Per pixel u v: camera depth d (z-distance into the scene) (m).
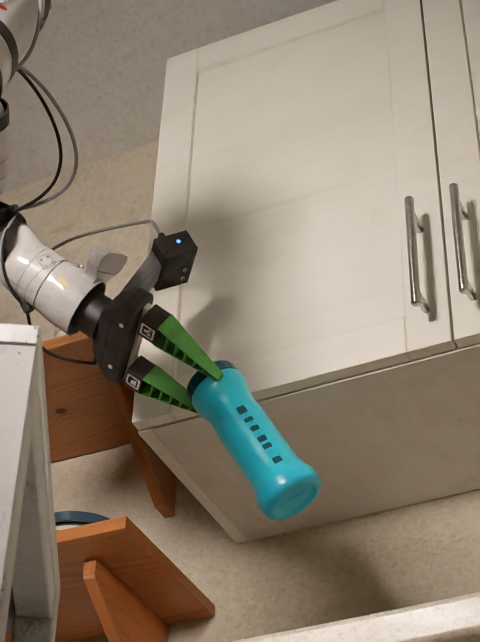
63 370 2.054
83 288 1.637
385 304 1.719
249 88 2.092
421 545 1.856
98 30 2.429
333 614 1.850
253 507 1.912
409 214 1.718
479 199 1.745
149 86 2.527
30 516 0.939
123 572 1.840
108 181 2.617
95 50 2.464
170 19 2.408
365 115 1.943
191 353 1.600
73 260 2.523
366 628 1.075
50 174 2.702
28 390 0.822
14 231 1.691
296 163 1.945
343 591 1.865
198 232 1.946
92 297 1.646
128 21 2.413
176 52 2.465
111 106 2.565
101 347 1.660
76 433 2.175
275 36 2.129
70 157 2.666
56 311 1.640
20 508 0.798
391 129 1.903
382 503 1.897
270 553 1.954
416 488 1.867
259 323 1.792
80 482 2.190
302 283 1.801
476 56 1.919
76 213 2.601
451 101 1.874
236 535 1.969
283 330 1.767
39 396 0.883
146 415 1.769
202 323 1.836
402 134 1.876
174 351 1.604
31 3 1.439
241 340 1.787
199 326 1.835
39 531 0.953
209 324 1.829
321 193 1.887
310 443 1.793
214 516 1.932
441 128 1.851
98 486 2.169
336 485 1.866
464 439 1.779
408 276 1.719
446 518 1.864
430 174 1.808
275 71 2.090
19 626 1.046
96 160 2.671
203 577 1.979
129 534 1.766
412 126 1.877
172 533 2.051
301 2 2.373
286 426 1.766
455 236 1.664
